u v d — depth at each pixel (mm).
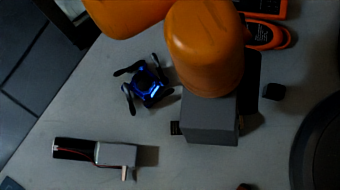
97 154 1064
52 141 1105
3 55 2017
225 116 823
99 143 1065
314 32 1114
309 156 670
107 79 1110
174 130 1071
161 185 1102
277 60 1111
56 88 2012
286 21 1115
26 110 2009
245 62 857
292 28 1114
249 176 1102
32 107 2009
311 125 675
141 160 1104
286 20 1115
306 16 1115
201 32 693
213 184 1102
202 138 873
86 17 1816
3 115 2008
